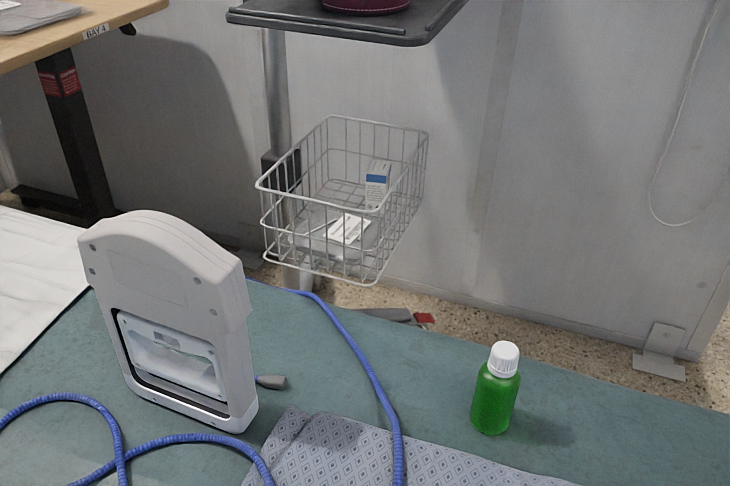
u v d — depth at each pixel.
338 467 0.431
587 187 1.278
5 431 0.478
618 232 1.312
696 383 1.376
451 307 1.577
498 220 1.404
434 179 1.403
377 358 0.549
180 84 1.512
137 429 0.483
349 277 1.671
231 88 1.462
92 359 0.542
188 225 0.393
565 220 1.342
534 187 1.322
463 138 1.316
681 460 0.466
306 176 1.535
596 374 1.395
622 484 0.449
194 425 0.486
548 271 1.435
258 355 0.550
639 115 1.154
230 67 1.428
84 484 0.439
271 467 0.435
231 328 0.396
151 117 1.611
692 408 0.511
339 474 0.428
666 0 1.028
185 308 0.402
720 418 0.501
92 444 0.470
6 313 0.585
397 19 0.739
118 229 0.386
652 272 1.337
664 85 1.107
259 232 1.707
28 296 0.605
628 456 0.468
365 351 0.556
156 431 0.481
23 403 0.493
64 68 1.188
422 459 0.434
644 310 1.400
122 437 0.476
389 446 0.442
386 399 0.495
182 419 0.491
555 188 1.306
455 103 1.276
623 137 1.190
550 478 0.418
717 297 1.311
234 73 1.433
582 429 0.489
